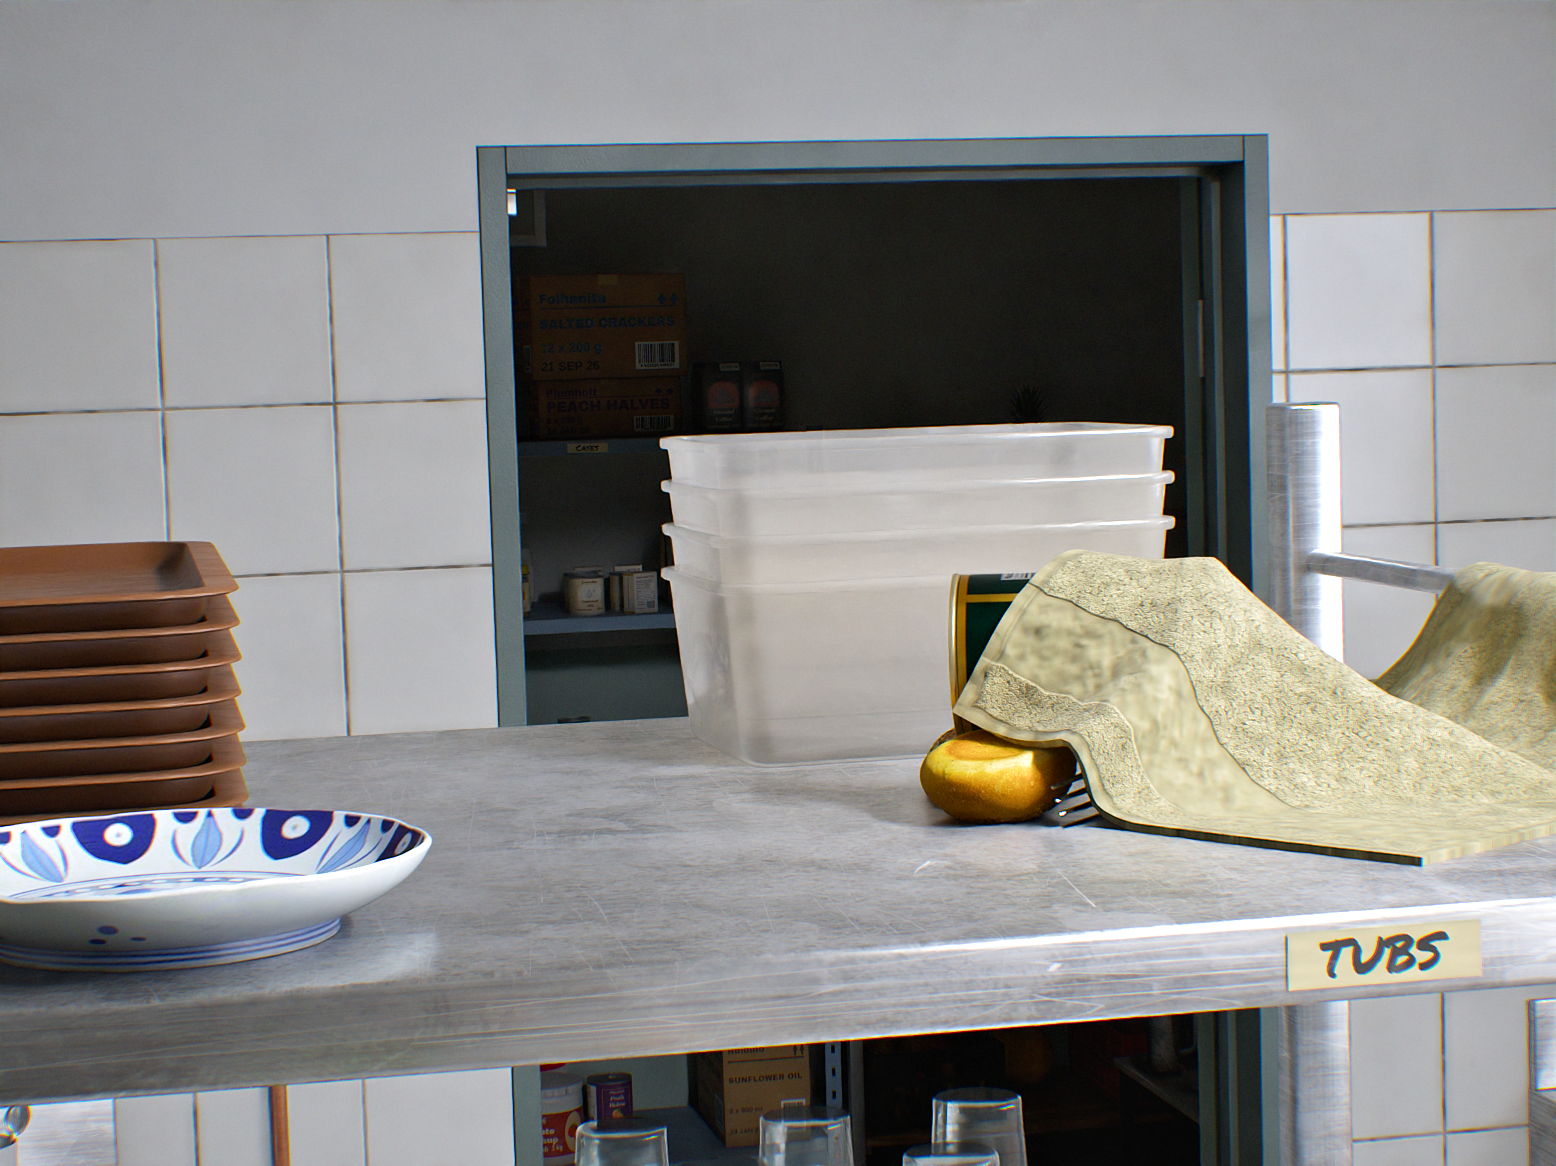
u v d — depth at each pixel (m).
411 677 3.631
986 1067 6.603
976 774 1.387
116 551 1.687
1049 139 3.751
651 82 3.645
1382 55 3.841
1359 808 1.385
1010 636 1.427
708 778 1.585
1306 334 3.845
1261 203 3.816
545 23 3.613
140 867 1.257
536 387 6.442
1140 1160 6.858
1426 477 3.893
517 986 1.093
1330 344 3.853
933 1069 6.702
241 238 3.554
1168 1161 6.842
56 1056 1.060
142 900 1.078
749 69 3.669
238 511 3.574
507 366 3.627
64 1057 1.060
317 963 1.122
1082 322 7.013
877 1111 6.552
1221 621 1.415
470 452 3.628
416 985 1.086
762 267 6.843
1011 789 1.384
